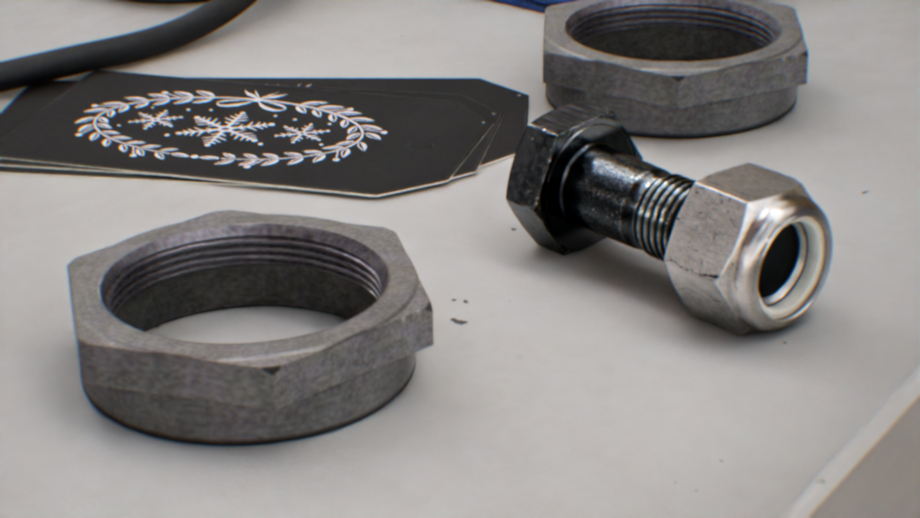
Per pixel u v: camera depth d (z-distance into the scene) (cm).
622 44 45.1
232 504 28.9
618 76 41.0
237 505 28.9
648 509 28.7
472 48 46.4
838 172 39.6
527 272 35.7
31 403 31.7
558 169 35.4
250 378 29.6
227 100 43.2
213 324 34.1
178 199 38.8
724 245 32.5
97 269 32.5
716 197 32.8
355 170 39.6
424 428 30.8
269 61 45.8
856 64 45.1
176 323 34.1
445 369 32.5
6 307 34.7
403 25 47.9
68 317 34.4
